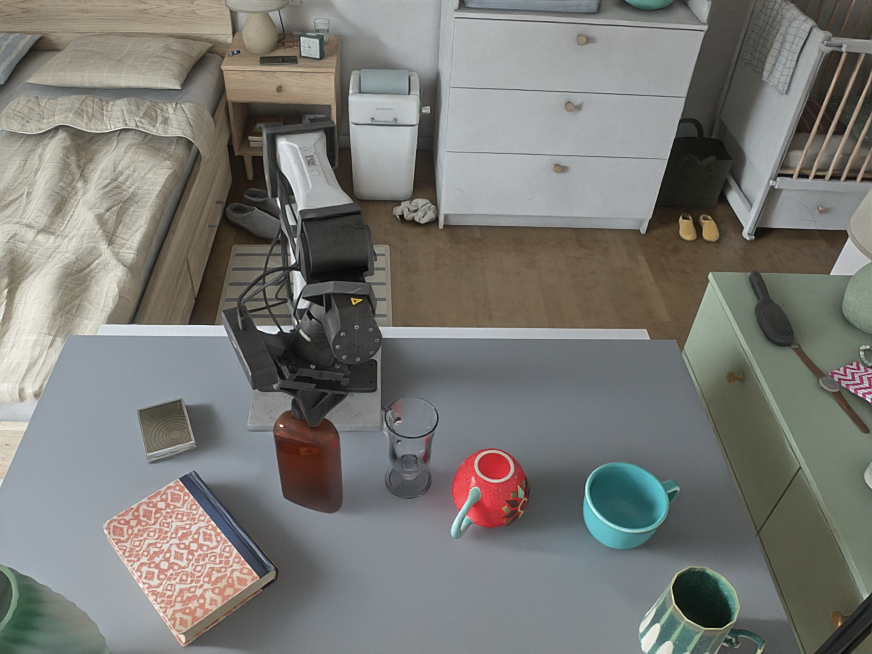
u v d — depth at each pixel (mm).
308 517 1069
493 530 1070
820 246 3138
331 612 963
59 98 2537
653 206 3012
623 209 3016
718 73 3359
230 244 2913
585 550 1052
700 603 944
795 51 2729
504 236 3053
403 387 1270
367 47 3218
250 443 1162
